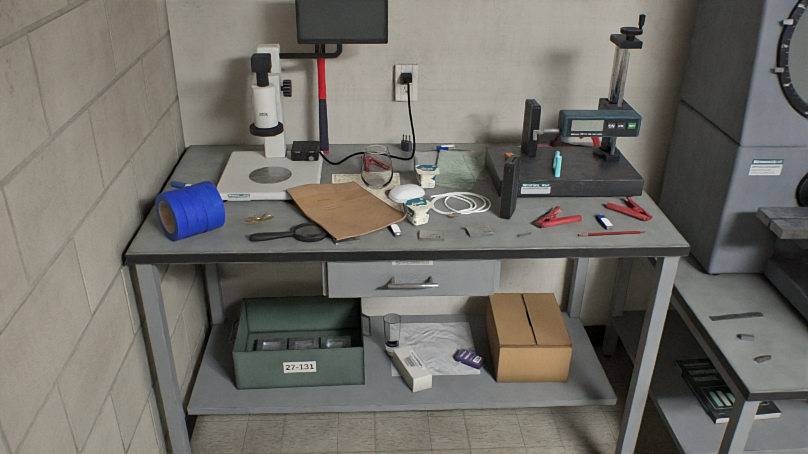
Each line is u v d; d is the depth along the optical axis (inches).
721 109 76.76
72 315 54.58
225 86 86.36
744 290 78.79
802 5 67.33
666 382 88.88
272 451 88.15
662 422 93.20
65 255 53.51
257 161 81.21
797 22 67.94
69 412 53.71
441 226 69.91
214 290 96.50
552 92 88.59
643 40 85.93
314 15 74.20
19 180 46.38
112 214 63.72
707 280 80.63
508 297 95.38
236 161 81.16
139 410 70.38
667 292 70.36
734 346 69.62
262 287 100.31
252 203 74.11
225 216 71.39
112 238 63.66
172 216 64.57
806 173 74.86
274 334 96.95
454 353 93.84
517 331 88.55
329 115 88.73
